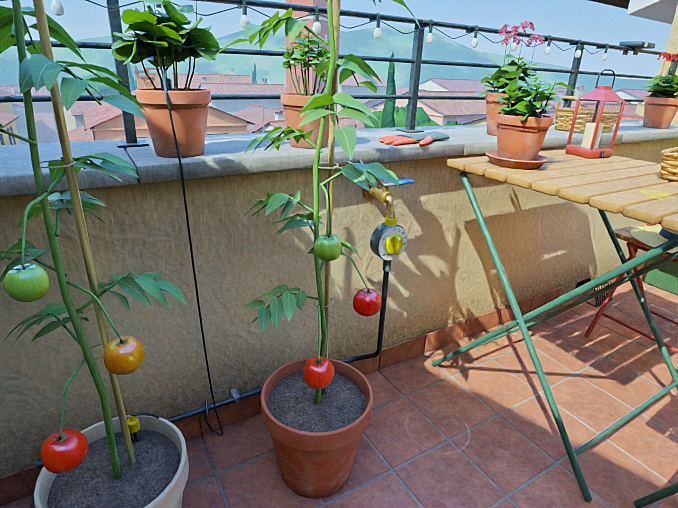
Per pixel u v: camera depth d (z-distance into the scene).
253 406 1.218
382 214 1.217
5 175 0.717
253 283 1.083
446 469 1.085
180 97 0.829
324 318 0.897
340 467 0.957
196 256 0.980
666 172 1.031
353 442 0.937
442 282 1.461
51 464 0.588
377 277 1.296
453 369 1.461
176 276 0.972
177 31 0.828
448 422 1.235
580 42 1.673
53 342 0.885
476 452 1.137
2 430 0.894
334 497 1.004
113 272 0.898
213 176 0.899
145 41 0.813
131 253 0.903
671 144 1.963
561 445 1.165
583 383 1.410
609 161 1.253
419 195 1.263
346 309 1.278
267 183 1.004
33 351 0.871
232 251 1.021
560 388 1.384
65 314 0.878
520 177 0.998
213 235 0.982
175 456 0.839
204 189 0.934
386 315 1.377
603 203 0.832
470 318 1.618
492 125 1.399
